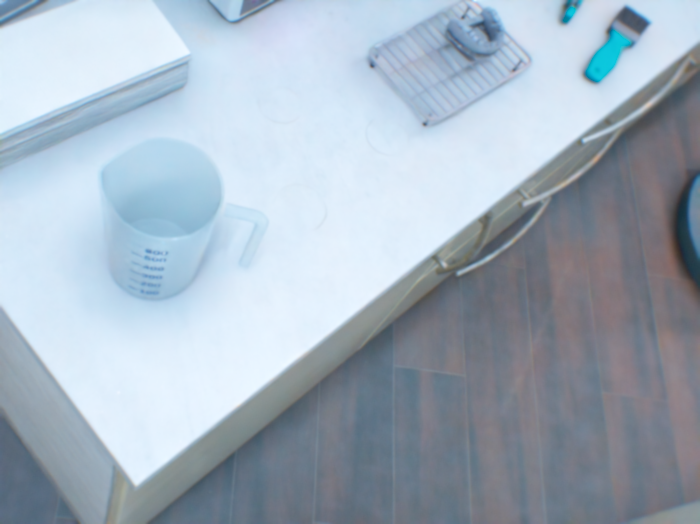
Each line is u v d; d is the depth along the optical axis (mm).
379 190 864
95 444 810
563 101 971
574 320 1806
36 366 838
